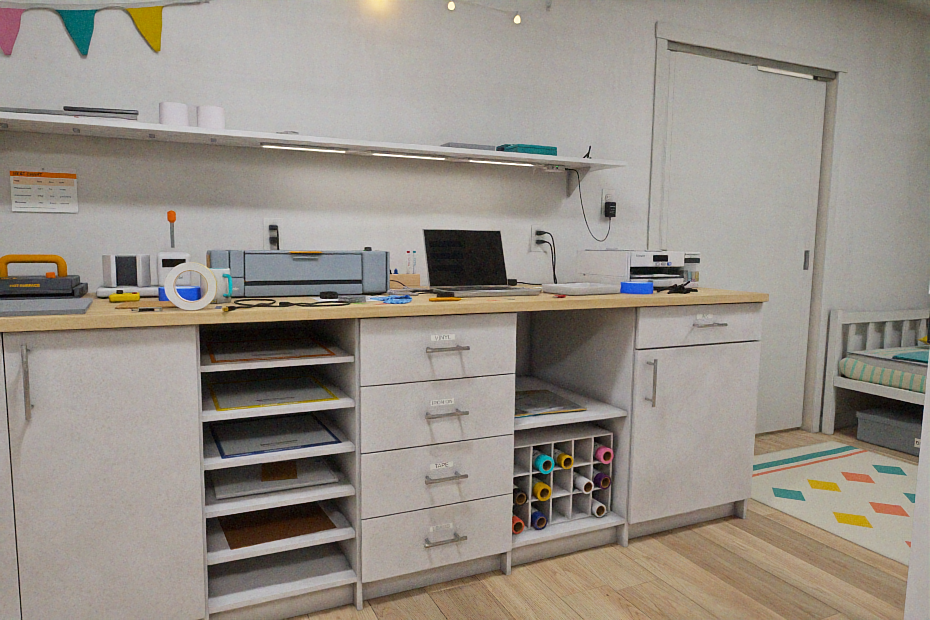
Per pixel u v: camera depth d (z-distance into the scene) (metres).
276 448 1.785
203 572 1.652
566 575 2.079
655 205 3.032
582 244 2.894
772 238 3.486
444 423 1.901
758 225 3.430
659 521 2.395
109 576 1.559
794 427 3.728
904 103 3.746
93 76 2.036
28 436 1.456
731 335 2.363
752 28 3.187
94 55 2.031
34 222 2.010
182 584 1.633
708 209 3.218
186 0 2.111
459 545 1.967
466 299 1.942
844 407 3.810
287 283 2.002
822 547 2.293
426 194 2.552
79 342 1.479
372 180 2.454
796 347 3.661
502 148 2.546
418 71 2.485
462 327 1.892
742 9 3.146
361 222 2.453
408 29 2.450
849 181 3.614
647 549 2.263
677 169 3.106
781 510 2.590
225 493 1.762
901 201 3.831
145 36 2.073
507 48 2.634
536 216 2.777
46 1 1.963
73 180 2.038
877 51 3.598
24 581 1.484
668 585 2.025
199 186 2.200
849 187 3.620
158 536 1.597
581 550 2.250
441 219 2.591
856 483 2.904
